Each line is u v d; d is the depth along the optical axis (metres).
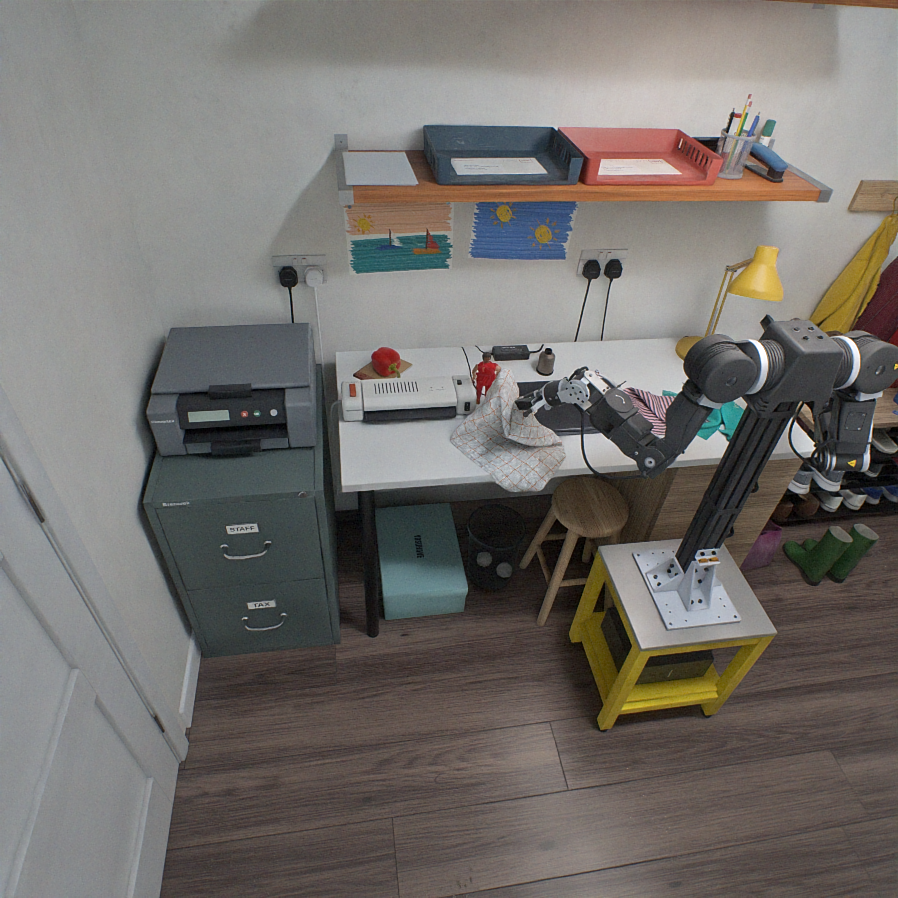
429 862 1.545
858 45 1.565
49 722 1.036
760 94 1.612
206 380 1.540
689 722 1.846
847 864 1.582
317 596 1.795
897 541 2.427
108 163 1.435
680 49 1.512
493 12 1.403
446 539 2.146
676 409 1.205
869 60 1.594
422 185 1.385
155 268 1.677
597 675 1.800
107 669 1.254
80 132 1.283
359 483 1.477
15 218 1.000
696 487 1.710
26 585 0.968
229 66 1.395
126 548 1.400
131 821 1.356
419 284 1.830
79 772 1.130
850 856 1.596
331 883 1.501
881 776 1.751
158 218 1.591
